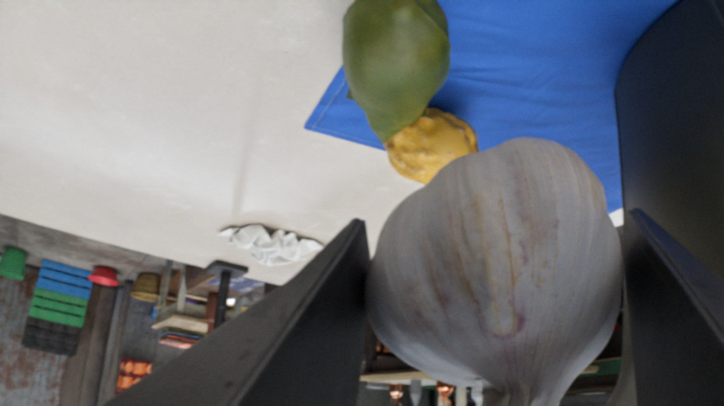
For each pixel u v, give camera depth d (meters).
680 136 0.228
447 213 0.076
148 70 0.351
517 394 0.079
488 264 0.071
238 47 0.326
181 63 0.343
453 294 0.076
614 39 0.290
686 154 0.221
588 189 0.073
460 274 0.074
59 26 0.303
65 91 0.375
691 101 0.224
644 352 0.079
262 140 0.440
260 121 0.412
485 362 0.079
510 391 0.080
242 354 0.065
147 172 0.511
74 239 3.331
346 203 0.558
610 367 3.487
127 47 0.326
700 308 0.058
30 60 0.336
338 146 0.444
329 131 0.420
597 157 0.429
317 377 0.079
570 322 0.075
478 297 0.073
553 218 0.070
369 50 0.226
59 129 0.432
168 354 4.664
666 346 0.069
